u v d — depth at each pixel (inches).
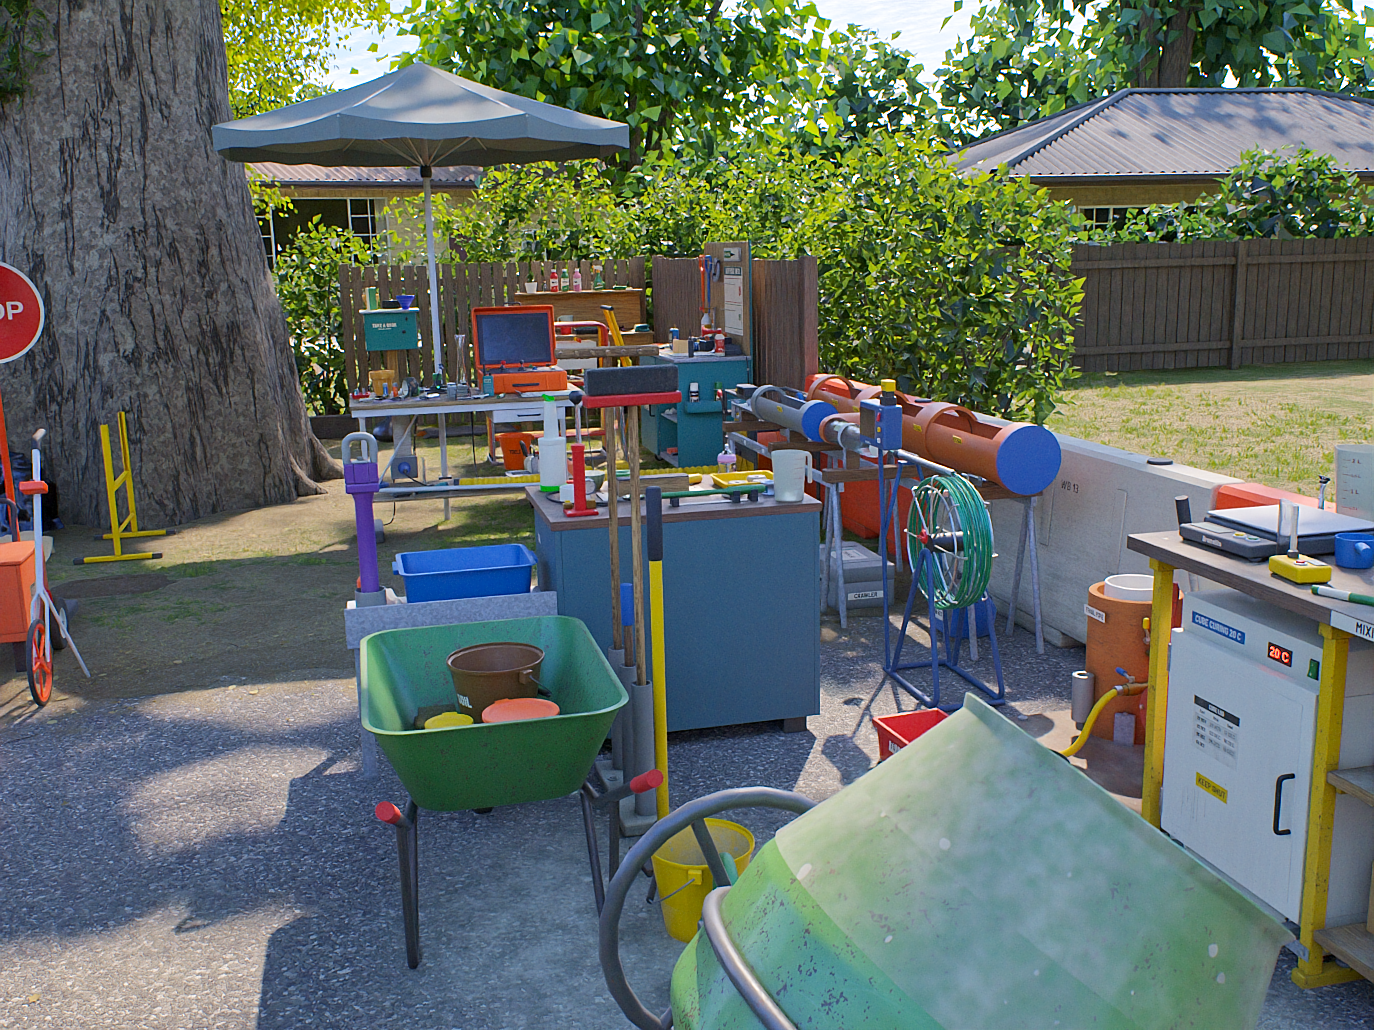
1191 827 125.95
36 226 314.70
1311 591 106.42
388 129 252.01
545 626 145.05
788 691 169.19
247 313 333.83
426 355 469.97
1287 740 111.55
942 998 35.49
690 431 350.27
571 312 471.65
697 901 118.04
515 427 464.25
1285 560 111.05
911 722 163.02
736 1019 38.15
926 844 38.27
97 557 277.70
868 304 395.93
